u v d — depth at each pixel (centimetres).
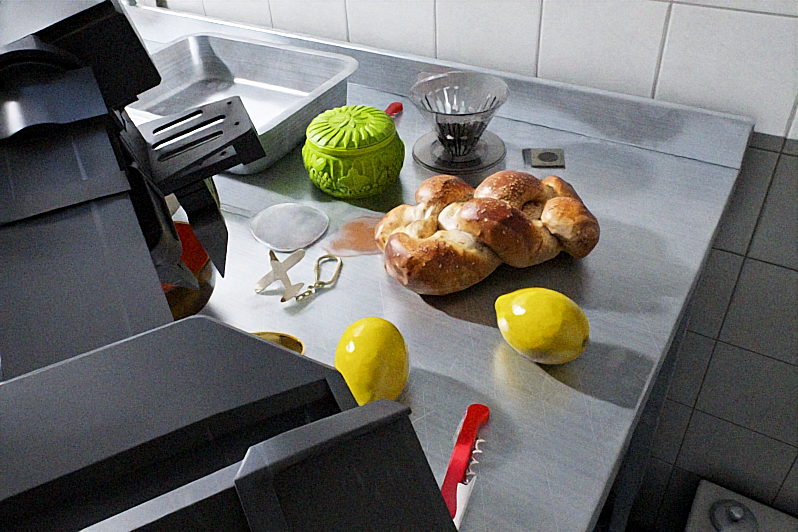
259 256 69.4
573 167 79.7
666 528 124.1
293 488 9.7
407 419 10.7
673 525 122.5
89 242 18.8
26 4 25.8
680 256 65.7
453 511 44.6
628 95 80.4
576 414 51.6
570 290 62.7
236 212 76.0
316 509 9.7
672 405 106.5
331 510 9.7
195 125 39.3
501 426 51.1
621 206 72.9
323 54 94.4
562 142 84.5
